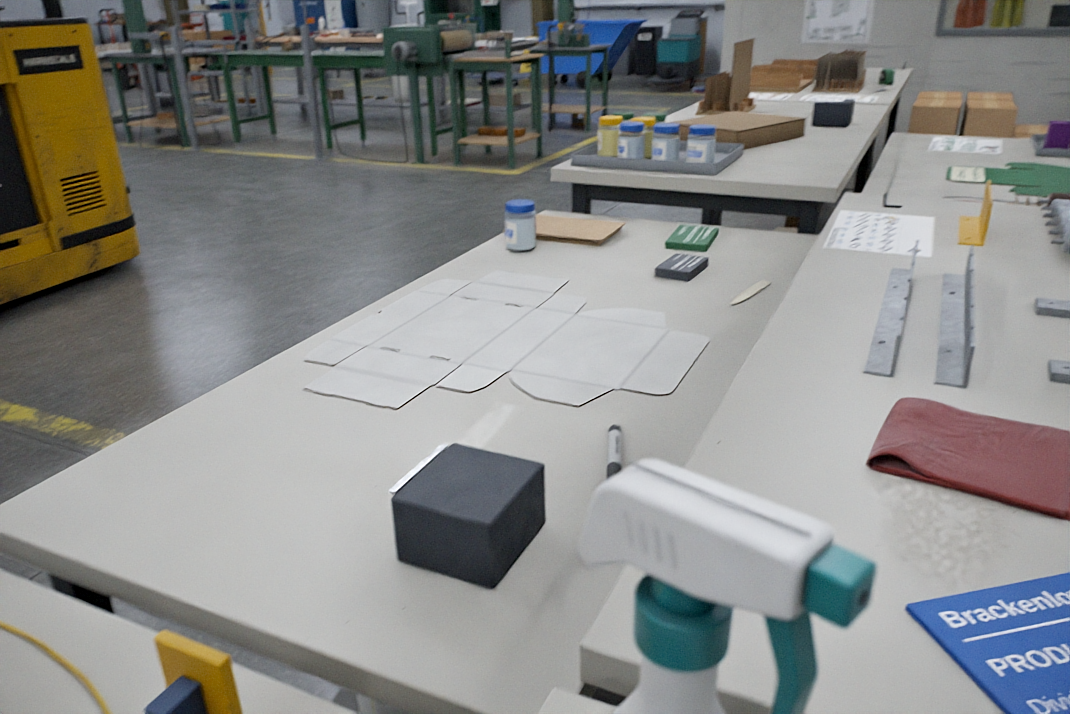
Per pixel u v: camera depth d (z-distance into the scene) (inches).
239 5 387.71
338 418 43.49
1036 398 35.22
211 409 44.78
